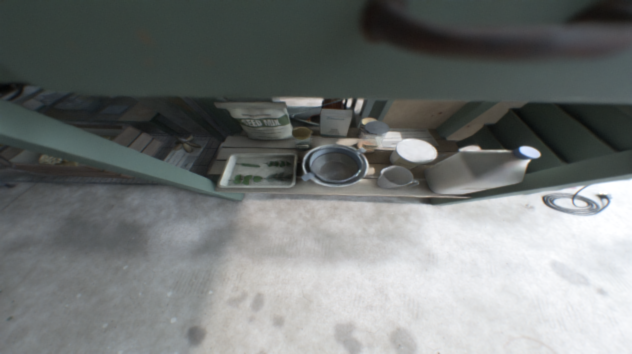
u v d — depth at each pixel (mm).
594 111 424
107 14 73
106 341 526
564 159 479
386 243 693
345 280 618
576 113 458
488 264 648
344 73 99
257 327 544
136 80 108
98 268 641
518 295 593
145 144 745
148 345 520
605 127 408
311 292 598
